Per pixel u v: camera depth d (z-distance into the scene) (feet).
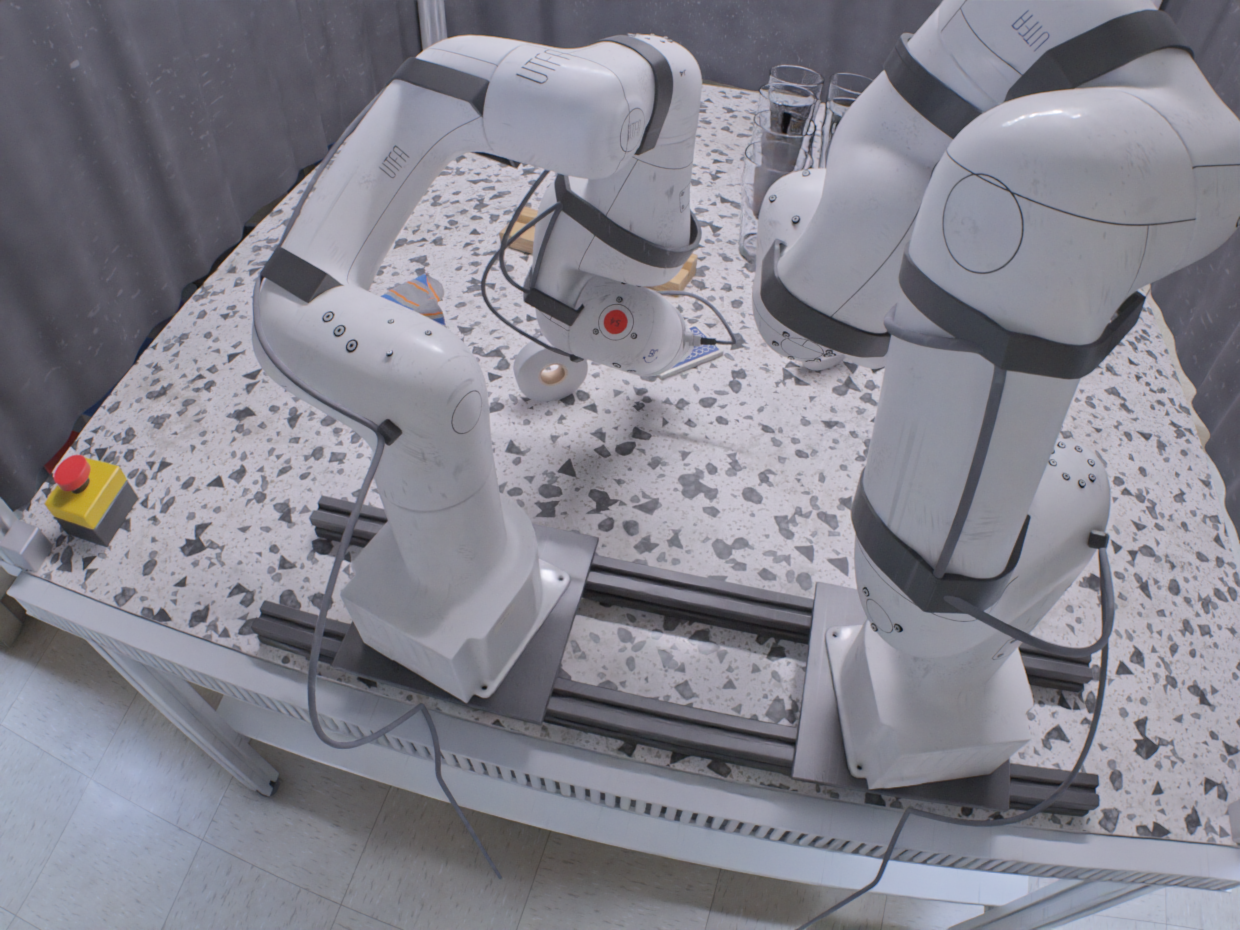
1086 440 2.726
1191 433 2.788
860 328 1.394
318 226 1.485
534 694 1.943
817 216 1.260
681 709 1.949
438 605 1.813
